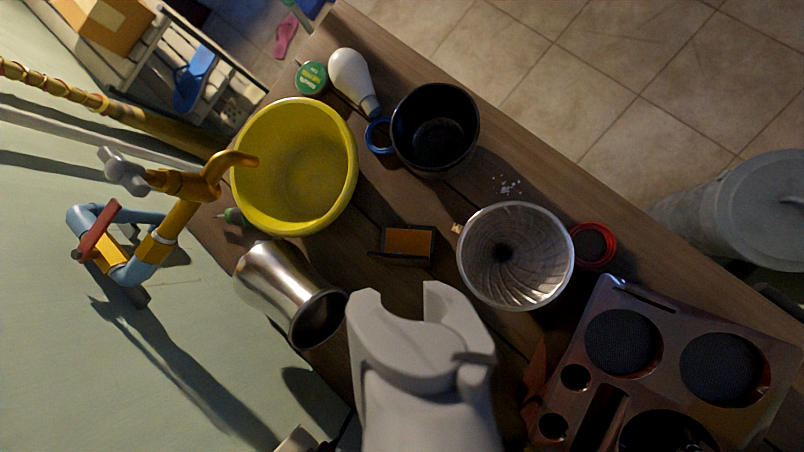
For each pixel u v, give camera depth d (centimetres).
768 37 102.3
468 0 127.3
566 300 34.9
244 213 40.4
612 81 112.9
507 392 38.7
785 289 79.2
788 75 100.5
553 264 31.2
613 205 36.9
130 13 68.4
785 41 101.2
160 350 31.6
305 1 145.7
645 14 111.4
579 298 31.7
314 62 45.6
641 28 111.5
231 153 30.4
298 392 39.8
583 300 30.6
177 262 44.0
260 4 152.4
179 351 32.9
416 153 41.5
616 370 29.8
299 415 37.0
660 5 110.4
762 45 102.6
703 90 106.0
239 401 33.0
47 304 27.7
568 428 29.6
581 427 33.6
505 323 39.1
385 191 43.9
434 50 129.8
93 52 76.7
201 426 28.3
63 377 24.2
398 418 12.2
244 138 41.3
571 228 37.5
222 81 93.3
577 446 31.8
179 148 79.1
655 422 33.8
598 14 115.2
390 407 12.7
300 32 146.0
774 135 100.6
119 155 24.2
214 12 159.1
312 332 37.8
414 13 132.7
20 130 43.7
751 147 102.0
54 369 24.3
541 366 34.0
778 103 100.8
